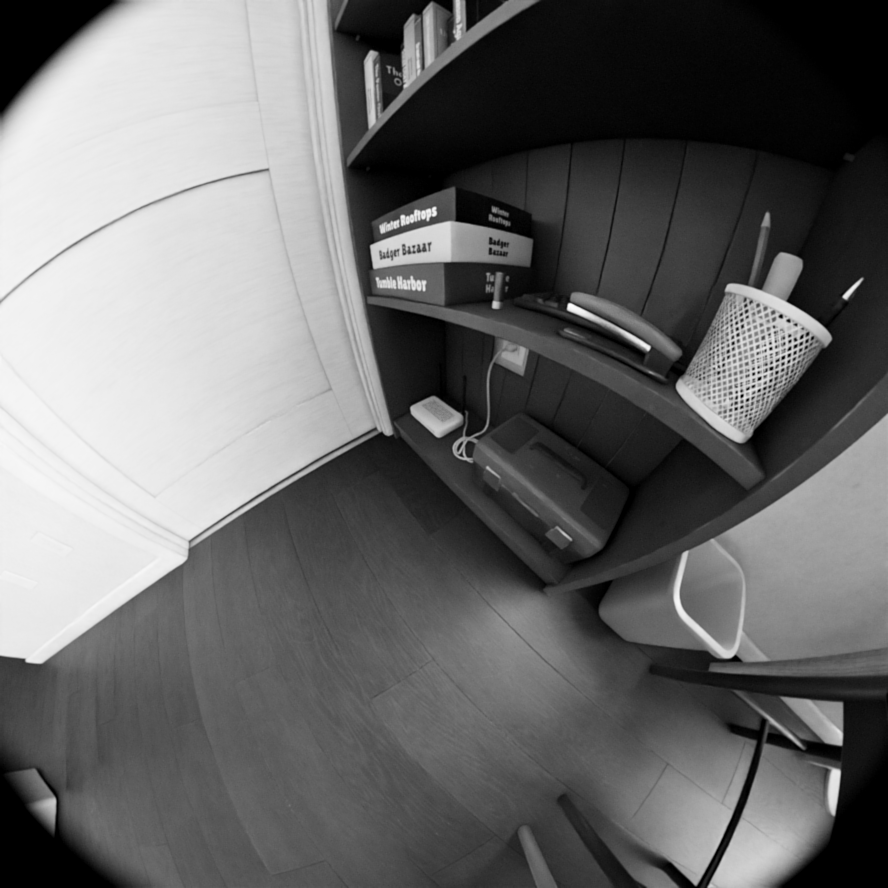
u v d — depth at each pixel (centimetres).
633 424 31.7
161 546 31.1
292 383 51.2
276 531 52.1
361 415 73.9
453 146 16.5
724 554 18.1
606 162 10.6
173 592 30.3
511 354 50.5
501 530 45.7
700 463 15.6
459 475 56.0
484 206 18.4
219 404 38.5
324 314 45.5
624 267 19.8
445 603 41.7
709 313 13.4
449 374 73.6
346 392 64.5
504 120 9.5
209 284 22.8
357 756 15.6
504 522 46.5
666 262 14.6
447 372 74.0
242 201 16.6
